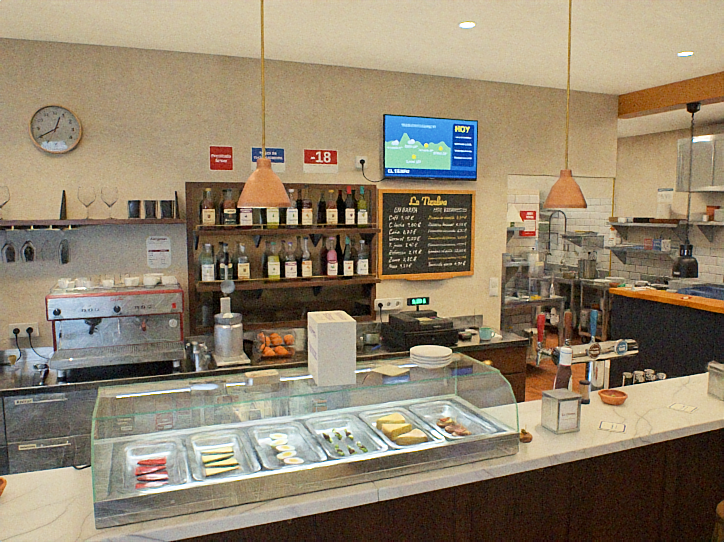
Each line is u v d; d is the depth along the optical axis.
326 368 1.663
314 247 4.107
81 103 3.474
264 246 3.974
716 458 2.426
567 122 2.212
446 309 4.572
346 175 4.152
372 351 3.778
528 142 4.699
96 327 3.341
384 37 3.377
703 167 6.334
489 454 1.711
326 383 1.668
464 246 4.556
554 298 6.318
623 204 7.932
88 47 3.455
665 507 2.320
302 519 1.739
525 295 6.455
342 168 4.135
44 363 3.187
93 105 3.500
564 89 4.780
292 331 4.106
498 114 4.567
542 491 2.078
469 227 4.556
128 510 1.341
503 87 4.560
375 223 4.051
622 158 7.911
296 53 3.724
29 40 3.334
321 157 4.066
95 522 1.316
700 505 2.421
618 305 5.095
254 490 1.451
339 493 1.511
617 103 5.005
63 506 1.425
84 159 3.513
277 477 1.471
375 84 4.162
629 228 7.851
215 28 3.192
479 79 4.461
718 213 6.300
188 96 3.700
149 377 3.193
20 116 3.359
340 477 1.537
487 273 4.680
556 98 4.759
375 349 3.833
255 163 3.901
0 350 3.433
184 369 3.338
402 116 4.186
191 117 3.720
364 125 4.163
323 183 4.094
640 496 2.274
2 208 3.374
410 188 4.349
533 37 3.353
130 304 3.226
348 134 4.125
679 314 4.500
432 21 3.083
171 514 1.379
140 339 3.439
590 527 2.188
